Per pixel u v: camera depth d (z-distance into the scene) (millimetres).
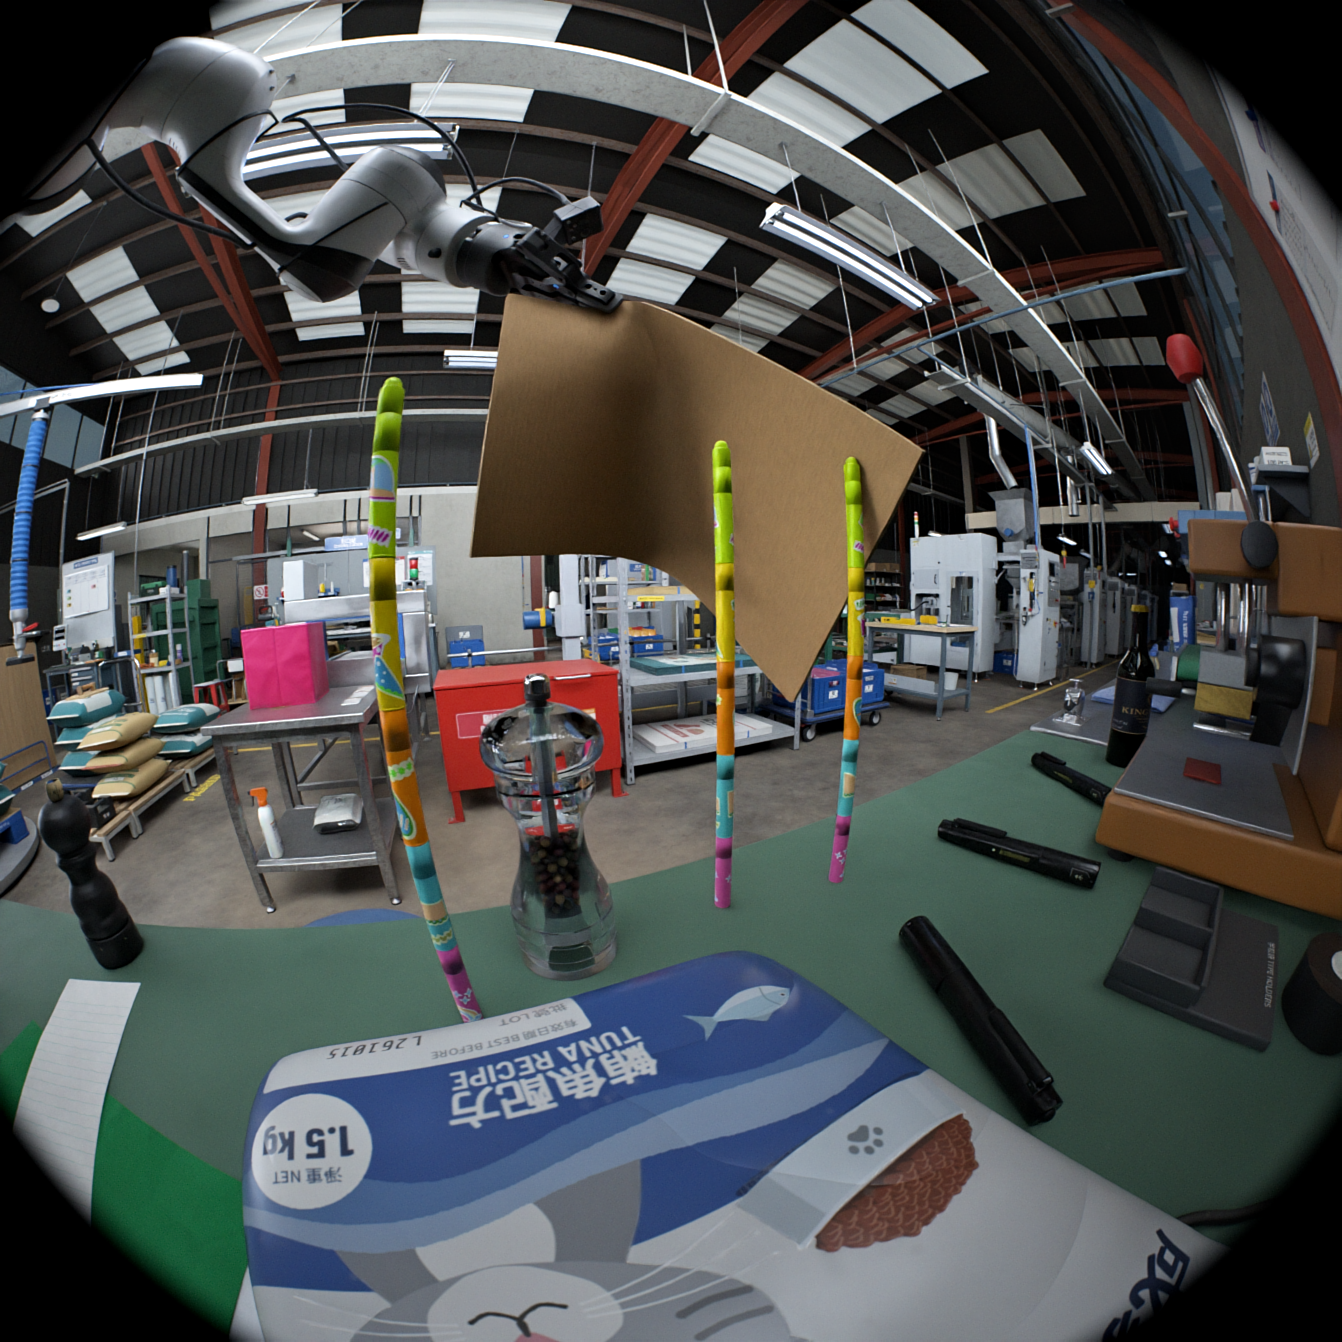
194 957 139
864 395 9132
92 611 2295
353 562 4578
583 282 314
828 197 3504
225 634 5922
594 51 771
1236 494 1262
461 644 4678
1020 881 245
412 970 192
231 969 146
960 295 4606
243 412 4968
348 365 5746
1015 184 2192
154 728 1783
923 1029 150
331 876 1386
